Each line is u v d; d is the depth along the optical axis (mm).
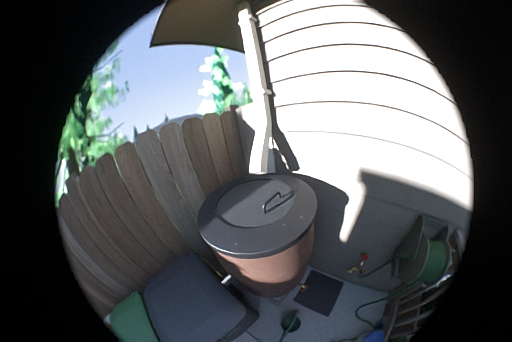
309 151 623
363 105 334
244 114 766
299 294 905
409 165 282
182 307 282
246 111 742
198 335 185
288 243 310
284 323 659
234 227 388
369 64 195
